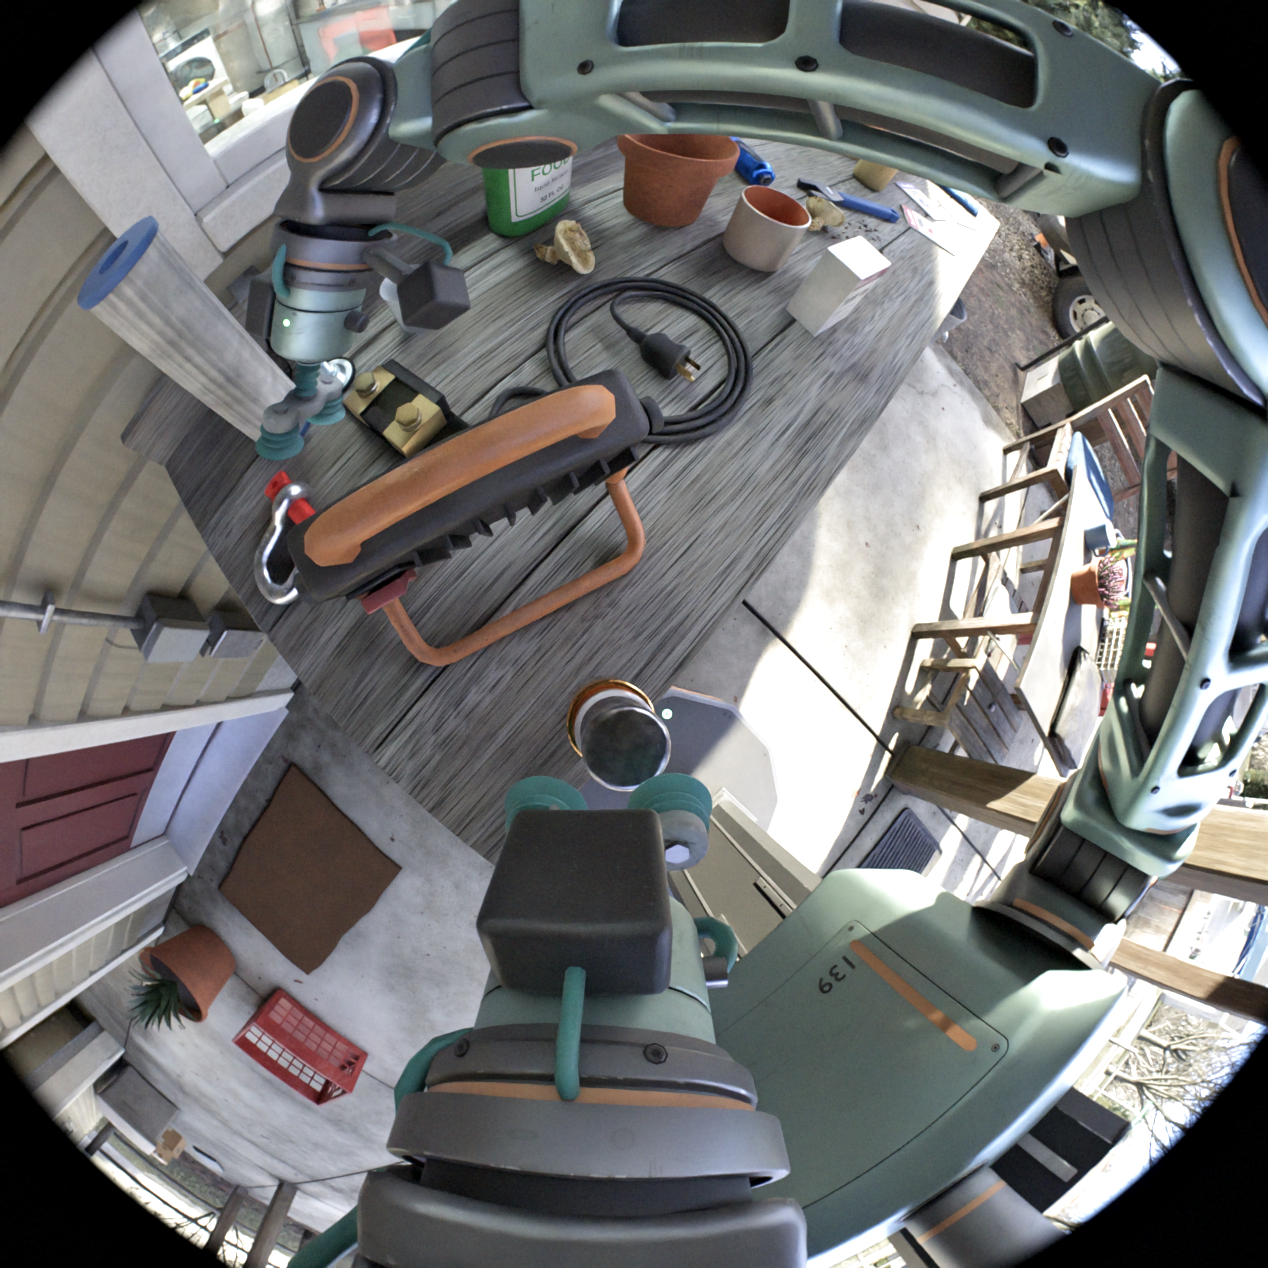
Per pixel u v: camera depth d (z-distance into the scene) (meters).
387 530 0.154
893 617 1.328
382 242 0.142
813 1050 0.165
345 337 0.180
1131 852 0.096
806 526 1.308
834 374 0.387
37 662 0.201
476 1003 1.007
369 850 1.021
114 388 0.194
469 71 0.066
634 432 0.174
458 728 0.307
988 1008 0.109
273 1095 0.702
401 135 0.090
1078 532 0.825
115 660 0.363
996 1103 0.056
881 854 1.236
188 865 0.882
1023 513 1.514
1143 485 0.089
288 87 0.139
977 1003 0.117
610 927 0.055
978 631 1.032
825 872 1.211
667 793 0.147
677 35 0.050
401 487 0.119
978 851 1.314
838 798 1.240
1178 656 0.078
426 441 0.310
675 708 0.939
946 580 1.383
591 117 0.089
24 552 0.153
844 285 0.310
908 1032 0.133
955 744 1.244
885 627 1.319
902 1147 0.064
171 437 0.266
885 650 1.311
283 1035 0.690
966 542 1.420
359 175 0.102
